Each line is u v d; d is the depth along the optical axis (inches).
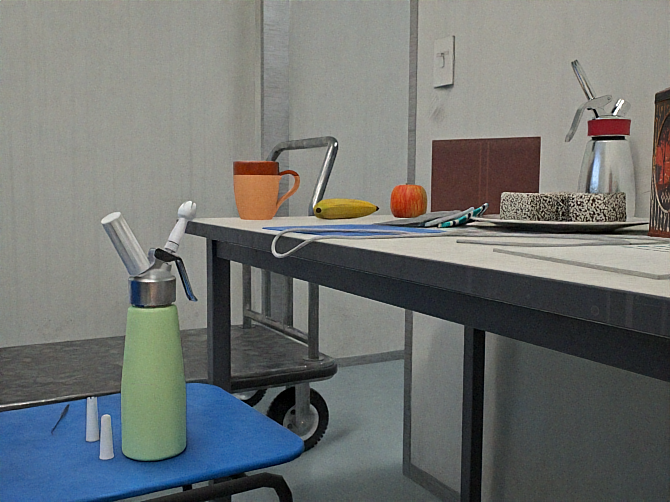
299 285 117.73
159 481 32.93
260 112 109.46
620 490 51.95
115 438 38.46
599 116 47.09
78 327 101.33
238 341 90.59
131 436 35.18
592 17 52.63
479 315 24.70
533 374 59.36
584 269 20.92
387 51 122.14
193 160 107.35
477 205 49.35
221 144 109.26
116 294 103.50
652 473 49.49
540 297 19.39
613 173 46.22
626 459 51.37
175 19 104.32
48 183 97.84
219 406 44.13
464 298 25.39
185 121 106.27
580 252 25.04
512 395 61.71
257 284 113.14
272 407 80.87
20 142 95.74
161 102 104.33
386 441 87.33
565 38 54.98
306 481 75.35
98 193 101.12
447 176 50.33
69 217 99.52
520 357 60.66
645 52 48.75
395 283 29.35
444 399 70.42
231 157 110.20
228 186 110.36
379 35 121.11
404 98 124.60
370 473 77.57
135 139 102.97
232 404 44.55
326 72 116.87
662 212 33.63
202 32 106.40
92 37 99.02
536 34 57.66
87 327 101.93
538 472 59.27
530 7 58.15
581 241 31.85
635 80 49.53
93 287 101.87
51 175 97.94
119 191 102.50
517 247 28.41
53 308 99.50
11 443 37.64
